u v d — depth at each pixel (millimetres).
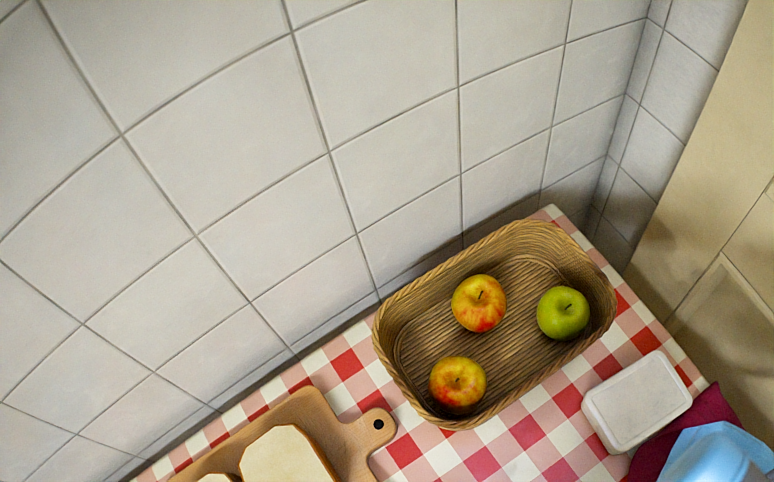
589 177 875
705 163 577
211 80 321
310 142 445
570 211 948
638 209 859
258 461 591
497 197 746
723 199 587
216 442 661
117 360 489
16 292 320
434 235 727
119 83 266
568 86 609
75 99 247
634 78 662
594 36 544
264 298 594
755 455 638
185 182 383
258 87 356
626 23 551
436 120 527
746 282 632
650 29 570
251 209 465
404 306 673
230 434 665
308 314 687
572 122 690
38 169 263
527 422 670
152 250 415
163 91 299
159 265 435
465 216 736
